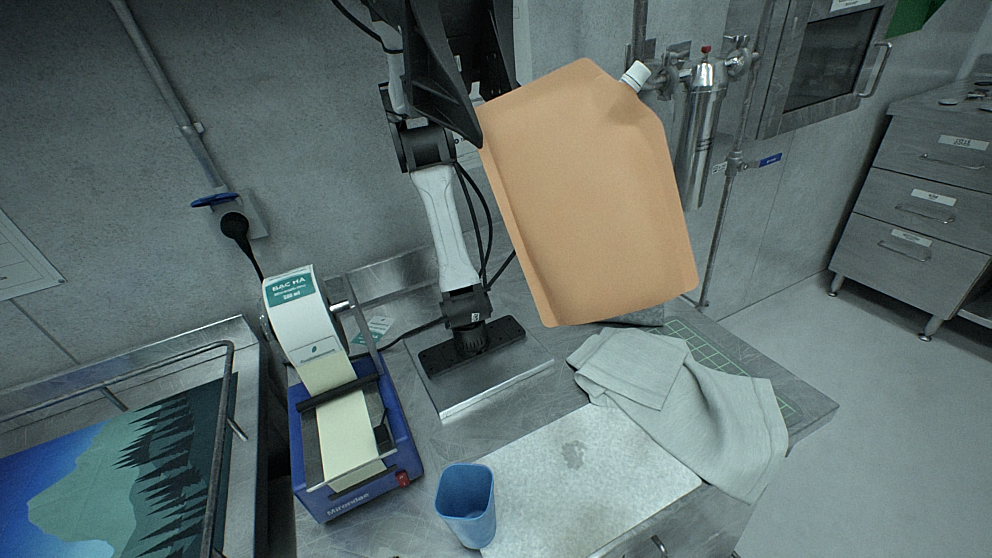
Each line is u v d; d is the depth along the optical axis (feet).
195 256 2.658
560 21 2.909
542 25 2.869
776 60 3.254
